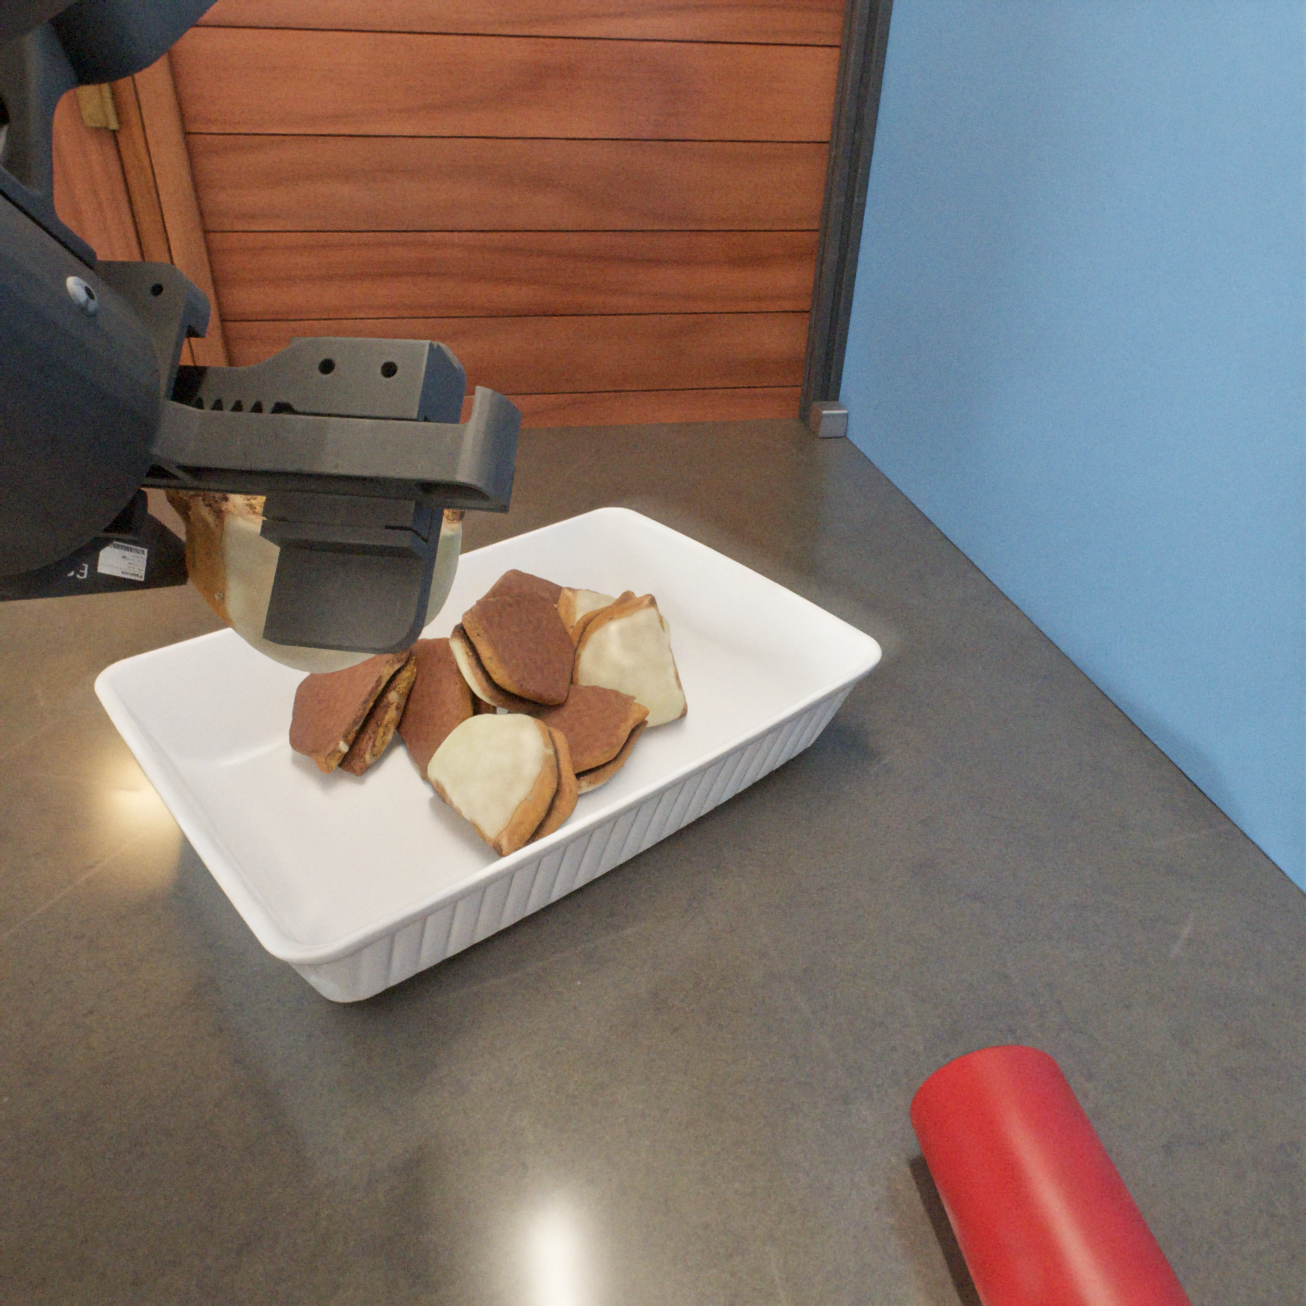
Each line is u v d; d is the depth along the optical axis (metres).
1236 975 0.431
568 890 0.451
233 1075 0.376
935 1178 0.327
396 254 1.053
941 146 0.746
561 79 0.996
